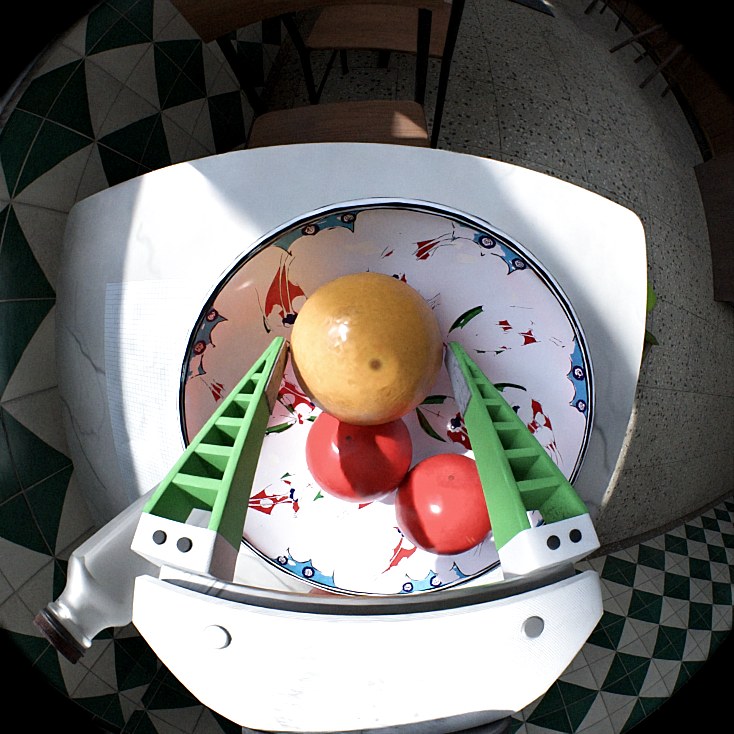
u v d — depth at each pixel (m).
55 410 0.305
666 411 0.917
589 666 0.380
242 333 0.171
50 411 0.292
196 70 0.400
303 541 0.188
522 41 0.677
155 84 0.310
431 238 0.148
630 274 0.195
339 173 0.202
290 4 0.185
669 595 0.485
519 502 0.071
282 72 0.807
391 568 0.184
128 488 0.263
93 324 0.235
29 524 0.187
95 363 0.241
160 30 0.193
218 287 0.141
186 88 0.410
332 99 0.828
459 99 0.797
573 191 0.189
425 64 0.332
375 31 0.393
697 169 0.626
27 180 0.143
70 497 0.312
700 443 0.920
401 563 0.185
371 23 0.386
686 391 0.893
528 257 0.129
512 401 0.184
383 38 0.397
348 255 0.162
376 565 0.185
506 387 0.185
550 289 0.132
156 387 0.238
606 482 0.225
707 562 0.487
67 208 0.261
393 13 0.372
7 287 0.175
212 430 0.090
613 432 0.218
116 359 0.238
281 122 0.453
